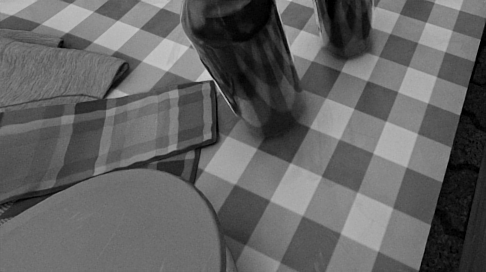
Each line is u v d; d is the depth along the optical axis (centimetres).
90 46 40.7
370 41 41.0
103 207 23.1
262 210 30.9
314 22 43.6
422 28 43.4
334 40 38.1
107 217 22.7
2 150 32.8
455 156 107.1
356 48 39.4
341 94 37.7
